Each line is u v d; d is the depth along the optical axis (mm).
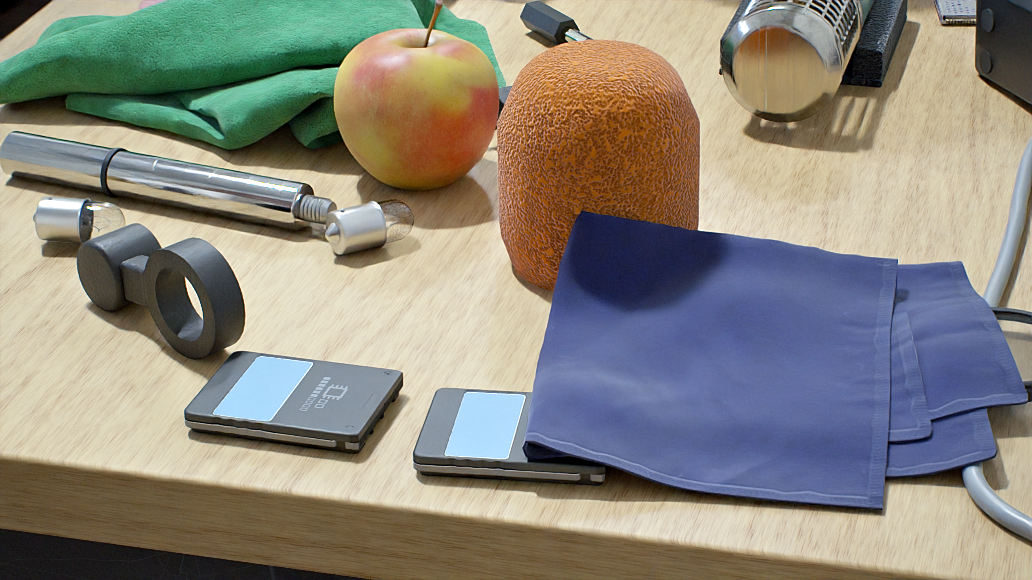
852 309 768
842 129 921
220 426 718
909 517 673
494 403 720
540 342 771
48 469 712
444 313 791
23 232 854
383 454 710
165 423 730
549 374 727
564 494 688
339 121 867
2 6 3471
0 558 743
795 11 899
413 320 787
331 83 891
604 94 773
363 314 792
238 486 697
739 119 932
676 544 665
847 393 726
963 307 760
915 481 690
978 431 700
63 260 833
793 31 897
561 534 673
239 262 829
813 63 900
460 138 855
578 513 679
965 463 686
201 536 708
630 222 780
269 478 700
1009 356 729
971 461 686
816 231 841
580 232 777
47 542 735
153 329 785
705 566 665
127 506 710
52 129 939
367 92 849
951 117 929
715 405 721
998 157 894
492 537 680
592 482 691
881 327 757
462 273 817
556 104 776
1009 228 826
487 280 812
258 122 900
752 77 909
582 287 780
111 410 738
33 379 757
